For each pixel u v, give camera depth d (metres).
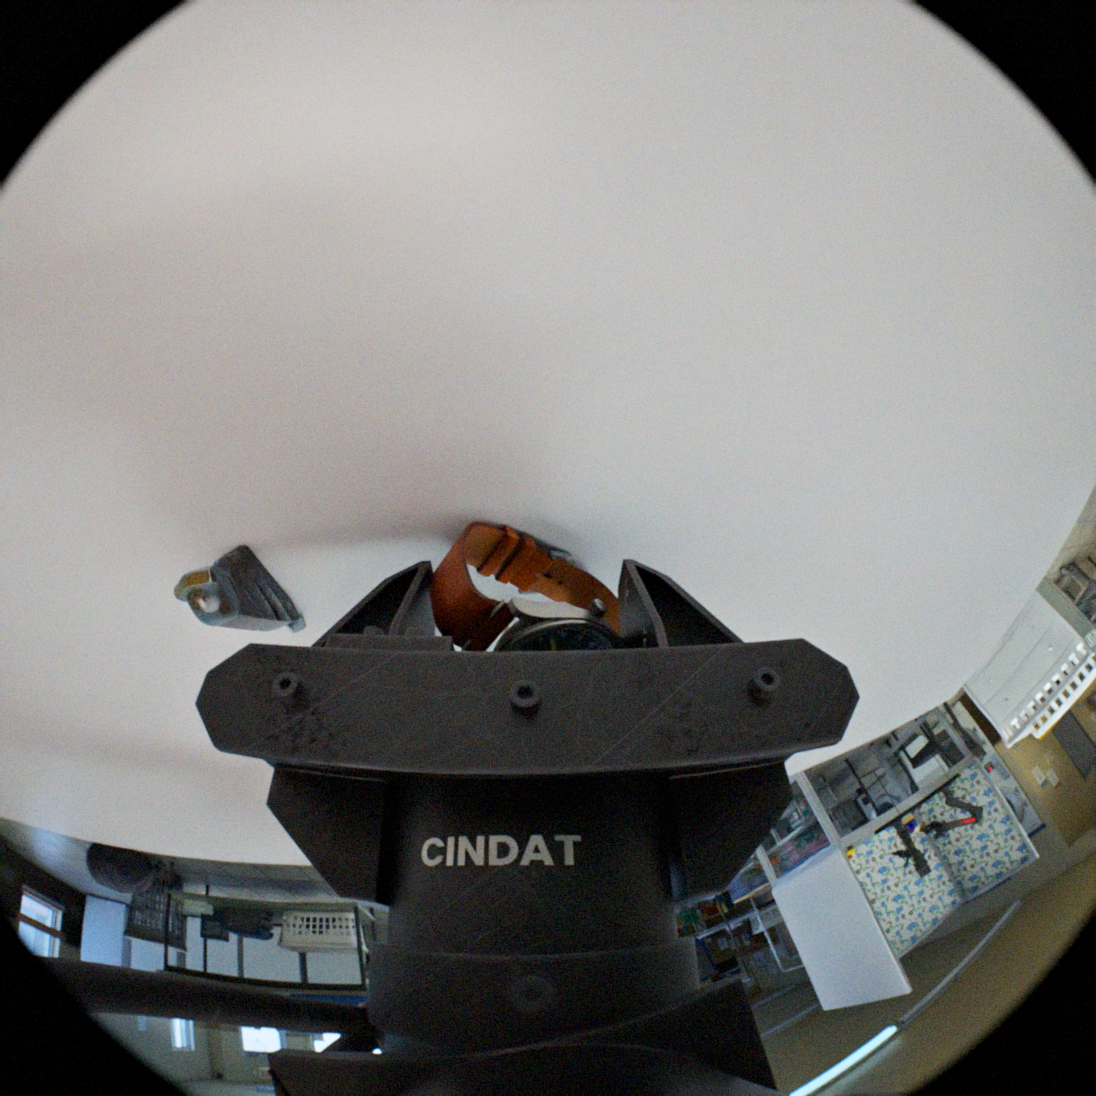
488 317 0.118
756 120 0.092
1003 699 2.093
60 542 0.114
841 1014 2.940
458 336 0.119
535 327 0.123
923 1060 1.111
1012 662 2.062
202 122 0.063
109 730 0.176
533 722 0.066
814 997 4.232
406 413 0.129
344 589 0.160
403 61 0.070
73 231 0.064
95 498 0.111
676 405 0.147
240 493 0.128
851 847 2.105
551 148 0.093
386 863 0.079
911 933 2.109
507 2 0.063
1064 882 1.925
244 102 0.064
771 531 0.194
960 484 0.216
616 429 0.148
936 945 3.236
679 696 0.069
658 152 0.097
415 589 0.122
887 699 0.400
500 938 0.055
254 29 0.051
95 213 0.065
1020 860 1.819
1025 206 0.110
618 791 0.077
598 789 0.075
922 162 0.101
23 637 0.128
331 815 0.080
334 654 0.073
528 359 0.128
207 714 0.062
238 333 0.101
